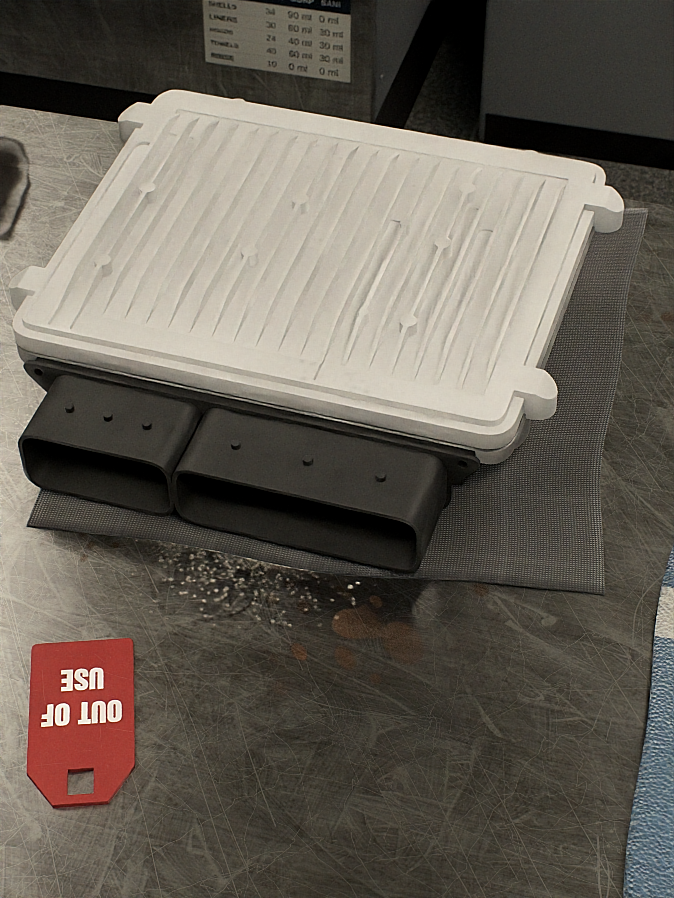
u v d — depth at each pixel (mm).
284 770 915
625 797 904
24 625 983
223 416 1026
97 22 2635
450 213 1109
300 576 1009
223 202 1122
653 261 1210
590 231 1115
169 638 977
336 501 982
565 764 918
